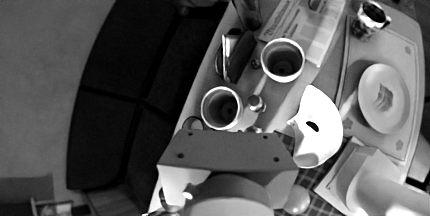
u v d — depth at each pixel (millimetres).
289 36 384
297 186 294
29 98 440
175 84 944
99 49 668
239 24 466
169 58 1002
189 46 940
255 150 153
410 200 69
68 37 549
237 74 426
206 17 1478
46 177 579
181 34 993
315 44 346
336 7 321
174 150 149
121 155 1031
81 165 743
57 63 544
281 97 381
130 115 996
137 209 1018
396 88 230
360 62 291
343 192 223
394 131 217
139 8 755
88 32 641
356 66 296
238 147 159
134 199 1113
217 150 153
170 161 131
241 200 85
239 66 412
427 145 446
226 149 155
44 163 567
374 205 131
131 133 1171
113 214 836
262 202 89
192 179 129
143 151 991
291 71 370
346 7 316
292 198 273
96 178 858
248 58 426
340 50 322
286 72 374
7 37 233
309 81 354
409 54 209
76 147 698
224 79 445
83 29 607
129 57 840
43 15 371
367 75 271
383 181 146
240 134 188
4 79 279
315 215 291
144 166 967
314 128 333
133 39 818
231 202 83
